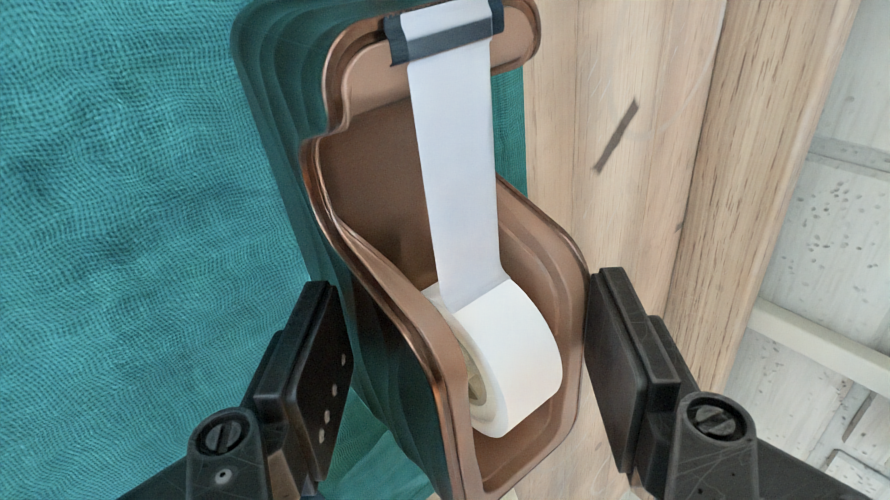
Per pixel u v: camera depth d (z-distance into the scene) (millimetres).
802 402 339
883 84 225
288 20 90
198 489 79
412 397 119
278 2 103
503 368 113
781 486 78
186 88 109
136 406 133
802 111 229
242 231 131
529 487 343
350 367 135
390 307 104
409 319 103
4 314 105
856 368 284
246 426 91
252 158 124
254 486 78
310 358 103
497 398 116
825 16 206
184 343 134
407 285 108
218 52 109
